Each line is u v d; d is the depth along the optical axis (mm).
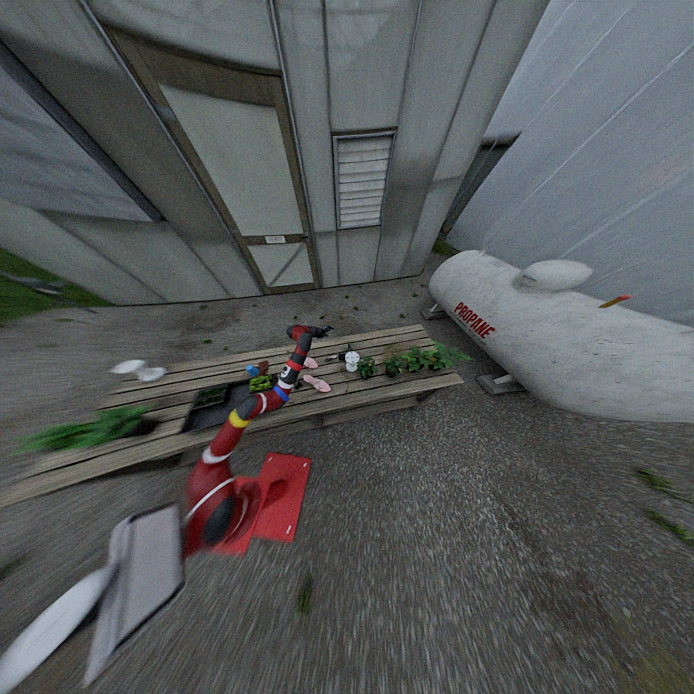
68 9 1580
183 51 1648
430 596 1169
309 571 1211
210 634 1144
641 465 1612
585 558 1304
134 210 2085
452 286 2122
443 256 4217
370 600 1156
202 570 1254
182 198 2143
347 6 1639
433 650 1098
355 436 1657
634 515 1440
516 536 1318
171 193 2112
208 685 1085
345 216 2552
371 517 1330
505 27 1904
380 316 2828
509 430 1704
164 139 1876
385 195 2437
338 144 2052
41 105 1783
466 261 2090
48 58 1676
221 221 2318
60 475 976
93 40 1629
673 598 1274
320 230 2585
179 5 1564
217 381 1247
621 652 1162
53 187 1972
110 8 1571
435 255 4275
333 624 1124
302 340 815
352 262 3097
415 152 2215
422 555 1243
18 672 443
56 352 2437
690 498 1525
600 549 1332
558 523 1373
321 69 1747
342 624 1123
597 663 1137
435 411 1803
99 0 1560
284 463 1529
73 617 462
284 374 827
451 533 1300
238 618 1155
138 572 541
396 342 1461
